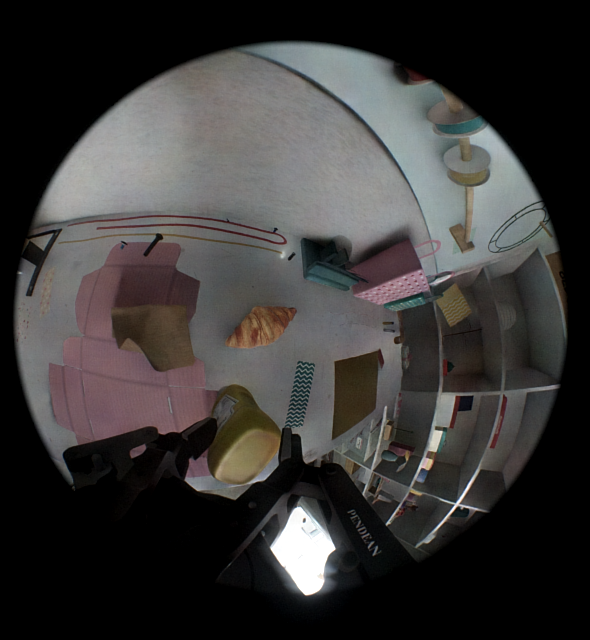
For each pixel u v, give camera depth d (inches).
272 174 5.91
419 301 15.94
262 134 2.87
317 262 10.21
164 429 4.16
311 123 2.23
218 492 19.06
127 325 4.00
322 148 3.84
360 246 13.94
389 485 17.50
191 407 5.66
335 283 12.94
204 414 5.95
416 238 10.01
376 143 2.59
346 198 7.76
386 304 19.94
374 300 17.07
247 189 6.94
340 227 11.33
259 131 2.65
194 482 3.45
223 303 8.20
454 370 17.35
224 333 7.91
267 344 8.47
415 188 4.25
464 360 15.19
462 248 5.13
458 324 18.09
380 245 13.05
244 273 9.30
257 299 9.46
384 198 6.74
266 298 9.83
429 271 15.99
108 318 3.45
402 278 9.94
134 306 4.78
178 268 6.81
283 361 9.53
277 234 11.57
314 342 11.20
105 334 3.19
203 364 6.78
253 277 9.60
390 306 19.26
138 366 4.39
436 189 3.30
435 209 4.97
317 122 2.13
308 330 11.13
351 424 11.84
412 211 6.86
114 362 3.34
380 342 17.52
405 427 25.36
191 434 1.98
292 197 8.13
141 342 4.74
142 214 4.84
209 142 2.54
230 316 8.30
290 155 4.48
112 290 3.73
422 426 20.43
